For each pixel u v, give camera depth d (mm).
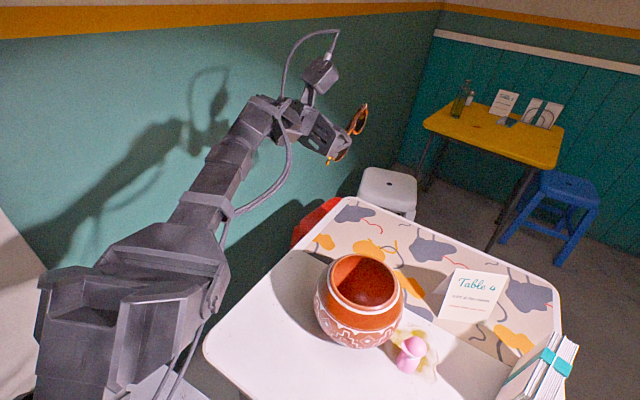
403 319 606
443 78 2065
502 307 650
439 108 2175
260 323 571
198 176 322
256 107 377
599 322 1485
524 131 1507
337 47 1130
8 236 486
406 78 1913
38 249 582
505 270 738
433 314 620
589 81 1645
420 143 2394
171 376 468
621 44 1519
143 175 698
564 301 1569
